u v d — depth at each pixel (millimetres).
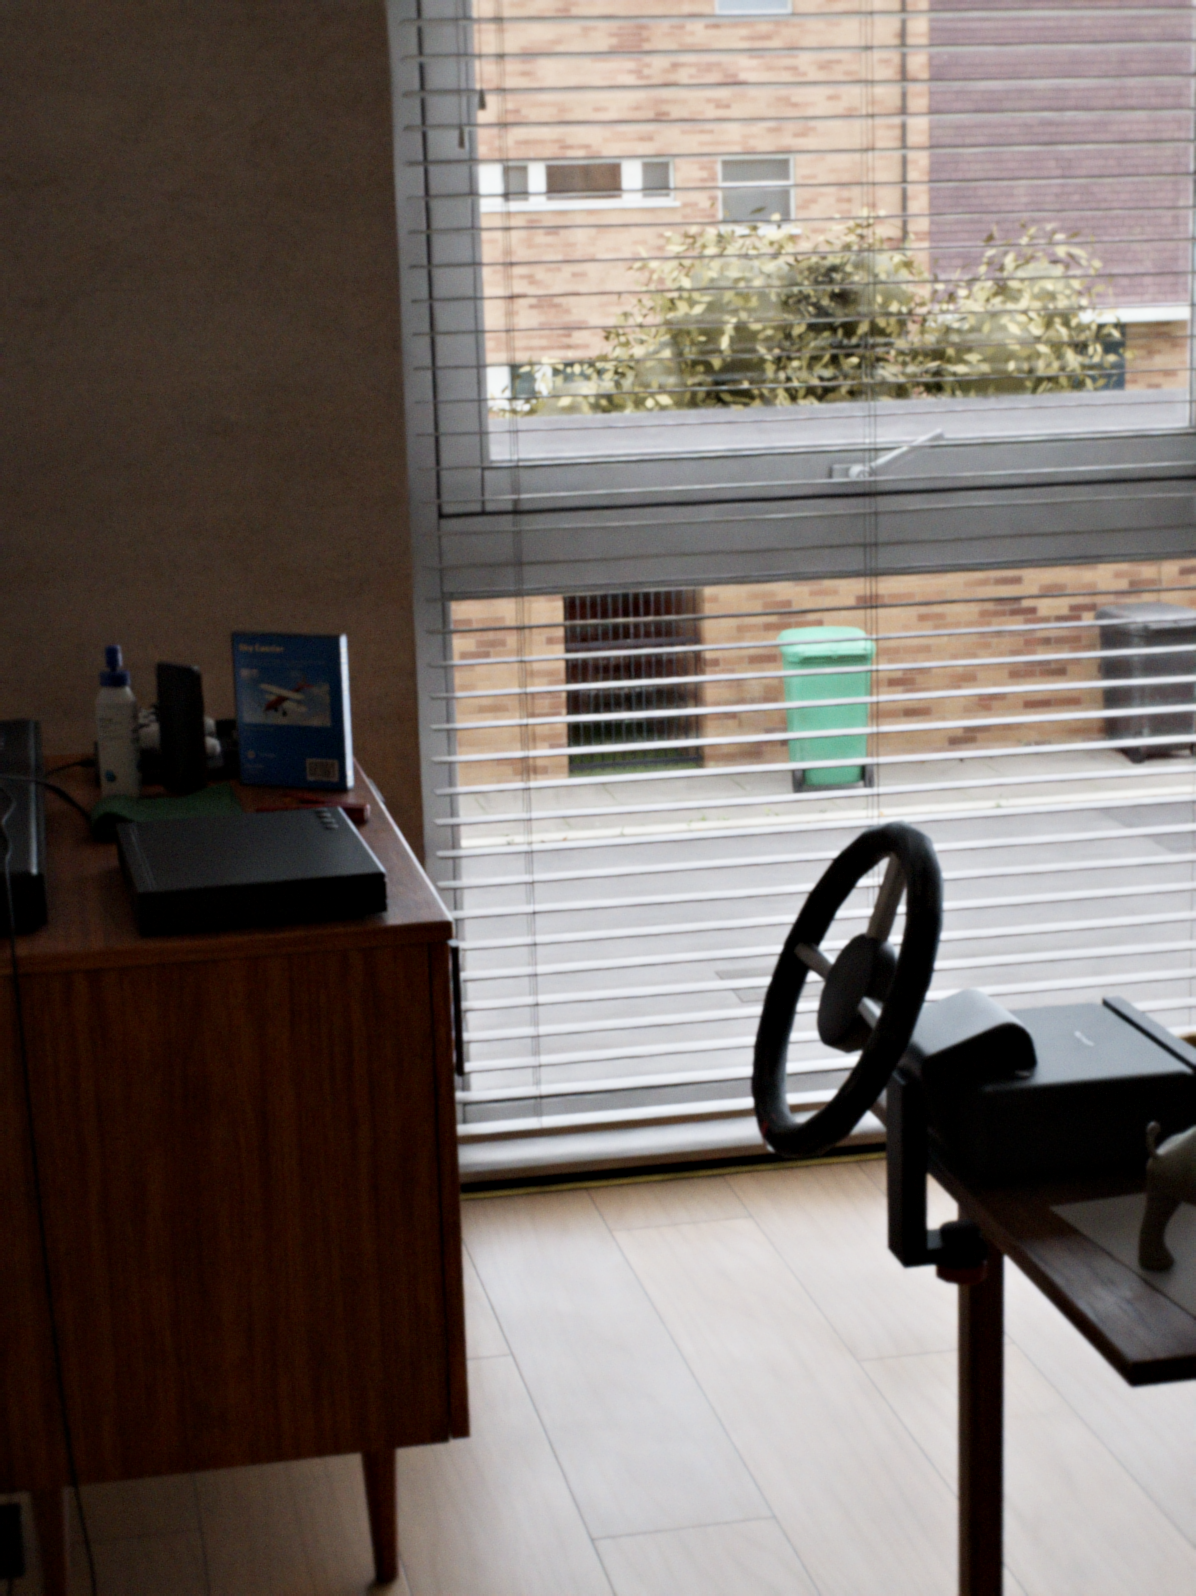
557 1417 3060
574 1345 3251
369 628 3572
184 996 2412
